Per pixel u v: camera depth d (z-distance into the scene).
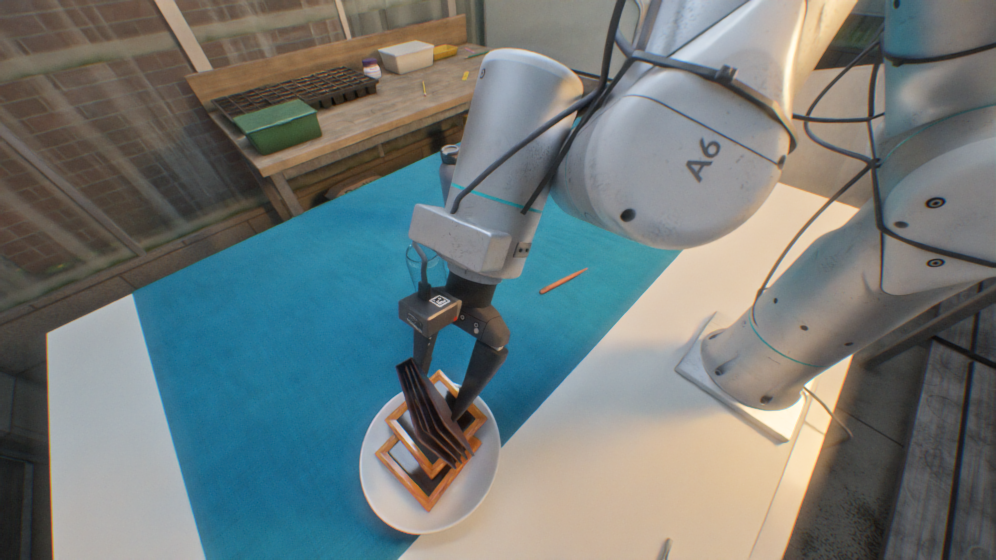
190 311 0.718
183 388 0.596
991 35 0.248
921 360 1.378
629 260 0.774
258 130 0.893
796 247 0.785
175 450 0.524
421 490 0.453
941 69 0.275
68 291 1.227
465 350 0.628
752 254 0.774
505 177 0.278
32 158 1.013
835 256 0.361
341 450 0.516
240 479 0.493
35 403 1.249
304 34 2.200
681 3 0.164
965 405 1.011
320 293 0.740
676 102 0.154
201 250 1.458
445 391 0.527
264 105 1.107
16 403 1.183
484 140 0.275
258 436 0.534
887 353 1.275
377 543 0.436
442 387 0.531
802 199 0.912
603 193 0.175
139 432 0.546
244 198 2.422
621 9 0.180
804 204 0.896
